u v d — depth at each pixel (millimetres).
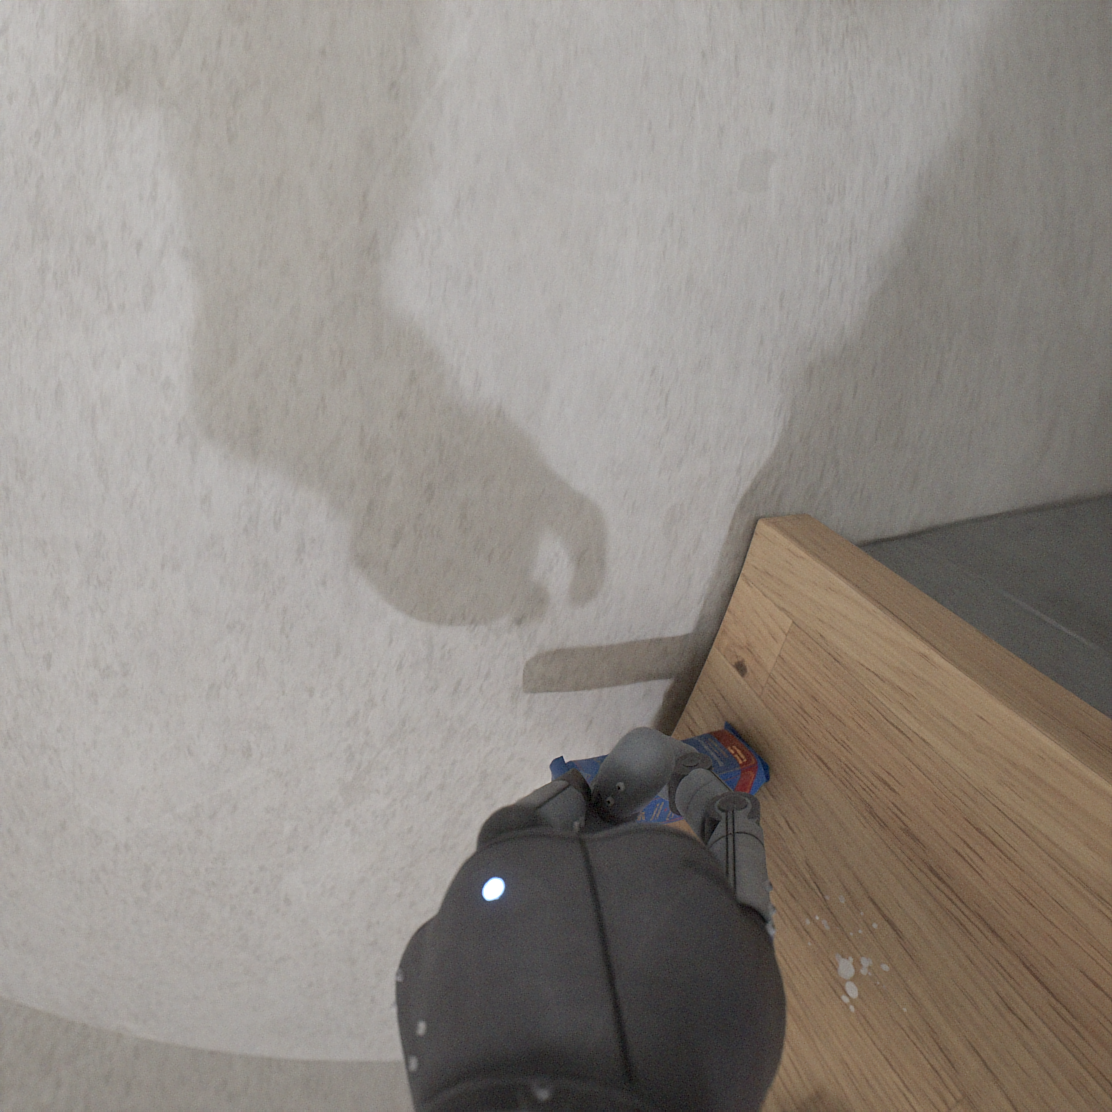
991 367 208
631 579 240
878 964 65
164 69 244
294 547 251
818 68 217
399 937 264
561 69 231
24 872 282
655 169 229
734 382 230
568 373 238
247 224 245
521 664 246
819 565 164
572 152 233
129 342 252
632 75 228
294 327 246
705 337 231
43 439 258
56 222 252
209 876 270
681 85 226
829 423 225
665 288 232
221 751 262
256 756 260
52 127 249
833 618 147
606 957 54
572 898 67
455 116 236
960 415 213
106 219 250
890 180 215
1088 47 181
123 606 260
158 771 266
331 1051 280
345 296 244
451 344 241
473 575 246
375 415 245
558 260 236
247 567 254
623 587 240
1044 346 200
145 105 246
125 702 264
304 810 261
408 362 243
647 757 111
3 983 301
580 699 245
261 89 242
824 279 223
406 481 246
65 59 247
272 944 272
